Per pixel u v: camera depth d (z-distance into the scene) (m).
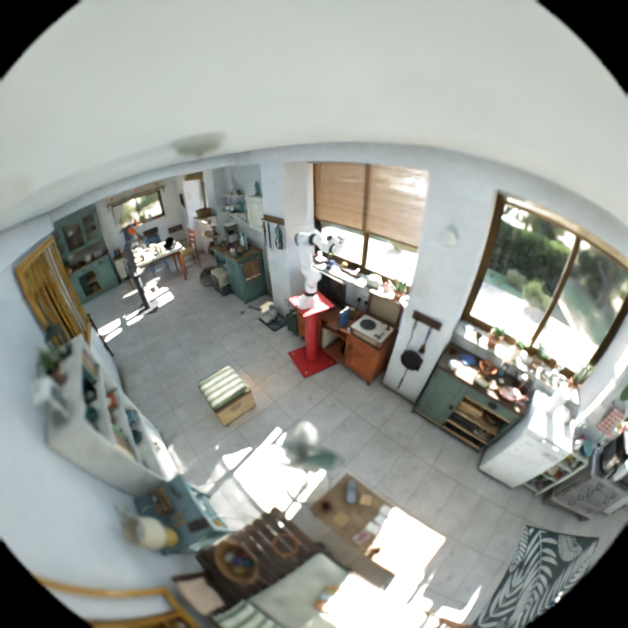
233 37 0.111
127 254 3.099
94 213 3.641
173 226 5.583
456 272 1.435
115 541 0.455
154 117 0.311
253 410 2.278
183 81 0.190
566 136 0.144
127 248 3.132
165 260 4.770
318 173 2.378
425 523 1.236
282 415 2.237
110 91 0.125
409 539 0.920
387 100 0.353
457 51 0.098
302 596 0.634
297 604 0.579
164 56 0.108
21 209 0.406
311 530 1.311
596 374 0.849
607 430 0.522
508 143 0.409
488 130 0.367
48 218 1.253
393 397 2.356
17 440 0.288
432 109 0.350
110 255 4.569
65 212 1.467
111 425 1.004
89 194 1.613
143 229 4.989
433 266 1.556
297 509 1.467
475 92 0.185
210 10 0.058
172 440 1.909
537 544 0.560
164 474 1.239
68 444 0.583
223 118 0.495
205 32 0.090
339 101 0.403
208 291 4.221
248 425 2.133
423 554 0.802
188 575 0.557
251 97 0.342
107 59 0.062
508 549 0.711
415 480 1.589
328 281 2.515
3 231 0.452
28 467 0.269
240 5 0.061
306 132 1.009
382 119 0.568
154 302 3.957
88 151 0.325
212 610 0.369
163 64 0.124
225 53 0.143
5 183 0.120
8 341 0.475
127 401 1.548
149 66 0.115
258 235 3.556
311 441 1.062
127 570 0.333
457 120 0.380
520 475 1.124
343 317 2.344
